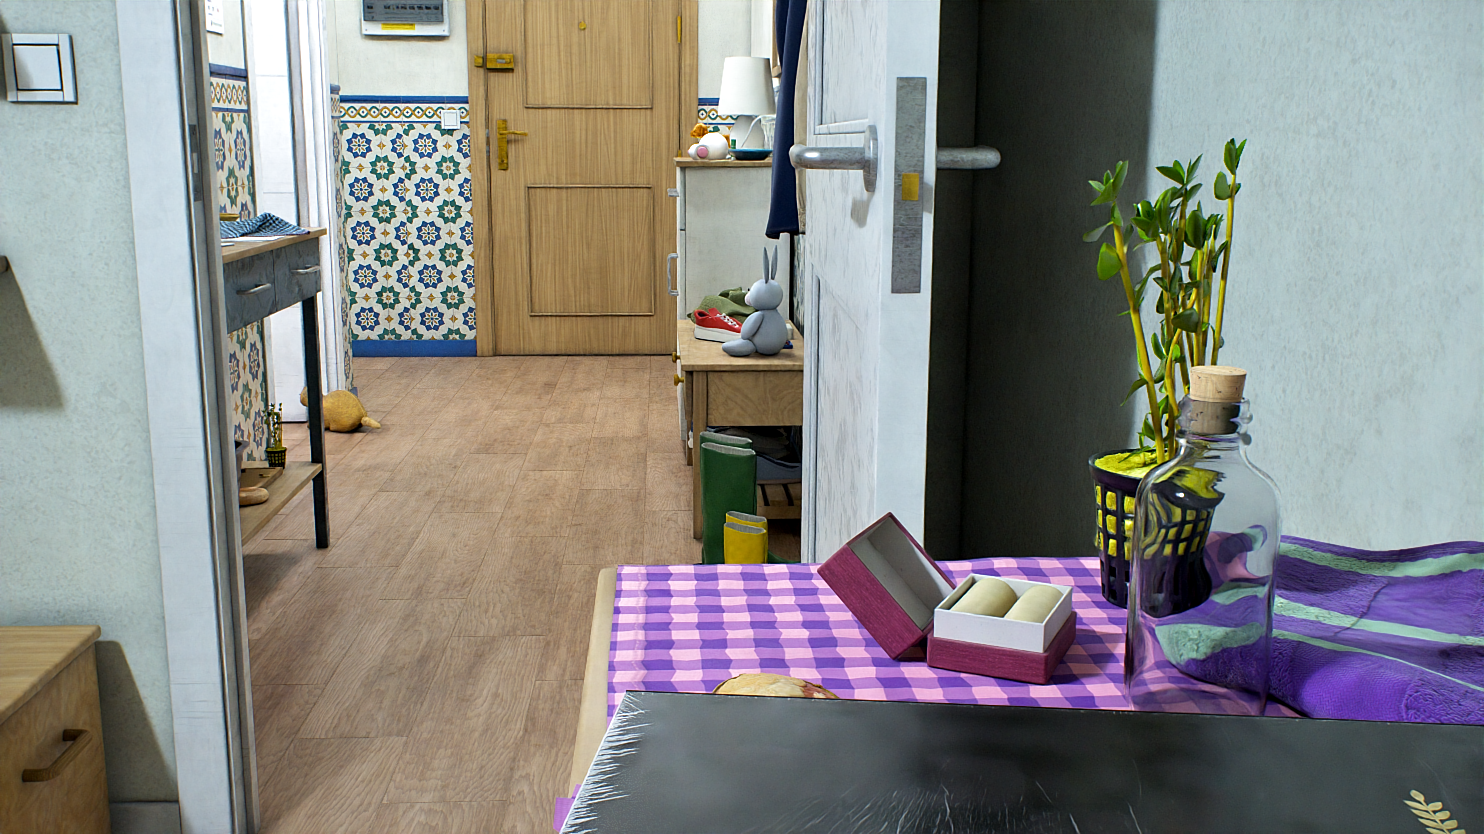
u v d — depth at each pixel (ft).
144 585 6.462
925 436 3.629
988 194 6.016
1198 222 1.448
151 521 6.405
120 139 6.070
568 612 10.171
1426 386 2.584
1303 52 3.068
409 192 21.544
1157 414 1.593
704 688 1.410
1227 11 3.477
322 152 16.378
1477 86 2.417
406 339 21.981
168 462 6.321
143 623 6.497
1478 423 2.421
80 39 5.980
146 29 5.954
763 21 18.838
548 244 21.828
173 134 6.044
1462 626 1.555
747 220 14.606
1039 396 5.226
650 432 16.437
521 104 21.390
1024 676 1.424
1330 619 1.576
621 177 21.693
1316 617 1.580
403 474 14.319
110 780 6.637
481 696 8.631
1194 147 3.697
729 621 1.606
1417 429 2.616
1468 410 2.450
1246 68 3.366
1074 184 4.768
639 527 12.411
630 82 21.421
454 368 20.937
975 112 6.253
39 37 5.941
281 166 16.241
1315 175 3.016
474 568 11.200
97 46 5.990
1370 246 2.785
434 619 10.008
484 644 9.519
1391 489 2.711
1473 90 2.429
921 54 3.440
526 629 9.814
